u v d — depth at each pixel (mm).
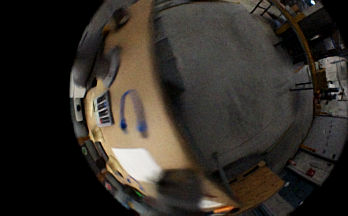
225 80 1133
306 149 1324
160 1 754
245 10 1334
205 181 71
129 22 112
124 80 121
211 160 1056
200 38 1090
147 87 135
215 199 146
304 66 1840
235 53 1182
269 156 1207
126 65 122
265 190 462
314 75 694
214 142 1076
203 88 1075
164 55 323
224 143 1102
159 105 139
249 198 443
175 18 1016
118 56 110
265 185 561
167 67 326
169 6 983
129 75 125
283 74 1407
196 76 1064
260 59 1276
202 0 1128
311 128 1918
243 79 1186
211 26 1131
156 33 236
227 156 1105
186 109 1027
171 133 141
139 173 105
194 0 1092
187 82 1041
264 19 1456
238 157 1140
